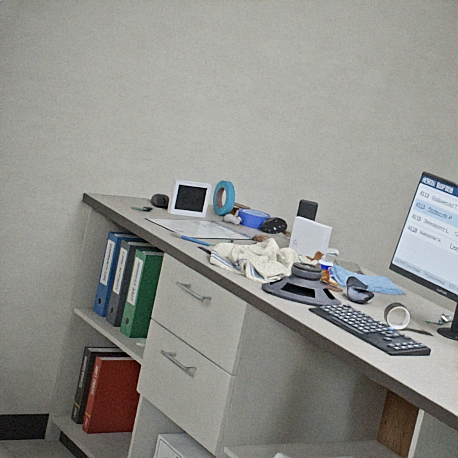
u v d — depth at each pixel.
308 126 5.027
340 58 5.030
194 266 3.896
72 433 4.551
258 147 4.917
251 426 3.799
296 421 3.895
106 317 4.536
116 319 4.482
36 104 4.355
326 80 5.019
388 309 3.577
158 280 4.402
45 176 4.442
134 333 4.399
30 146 4.382
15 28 4.243
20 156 4.370
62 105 4.410
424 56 5.270
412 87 5.276
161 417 4.214
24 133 4.357
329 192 5.170
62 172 4.475
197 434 3.830
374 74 5.146
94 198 4.475
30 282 4.514
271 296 3.643
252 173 4.933
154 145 4.656
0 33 4.219
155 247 4.493
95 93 4.469
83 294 4.624
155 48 4.557
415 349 3.355
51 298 4.577
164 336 4.032
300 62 4.927
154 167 4.679
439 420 3.101
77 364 4.684
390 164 5.315
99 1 4.389
